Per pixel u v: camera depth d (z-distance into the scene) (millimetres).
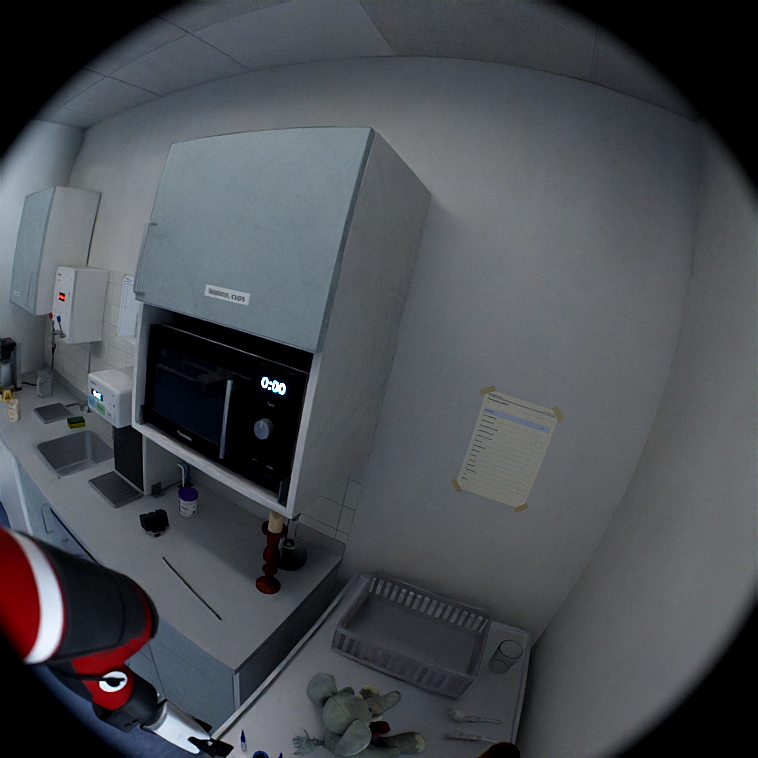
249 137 682
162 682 1030
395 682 782
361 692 705
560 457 982
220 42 858
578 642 758
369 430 1131
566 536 1003
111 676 296
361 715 519
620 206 800
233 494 1422
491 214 942
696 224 712
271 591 1034
